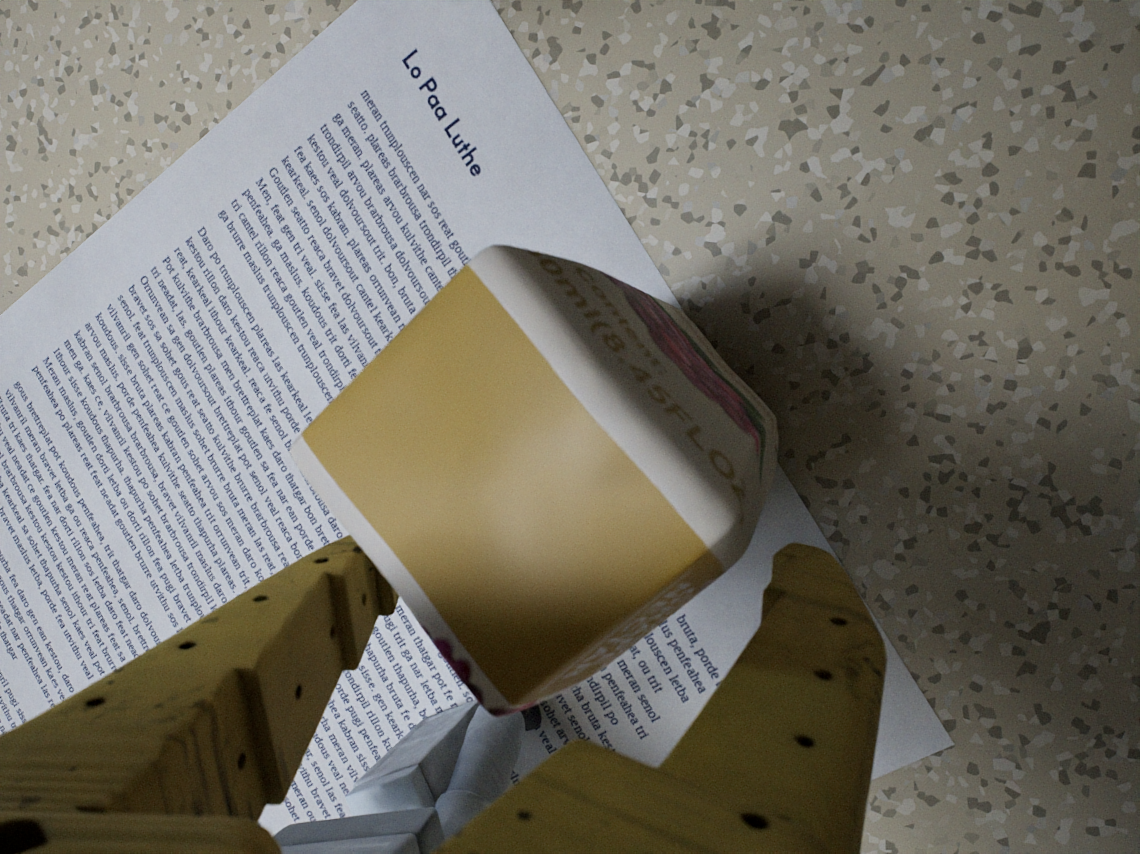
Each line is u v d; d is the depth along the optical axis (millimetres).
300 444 87
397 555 84
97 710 72
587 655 81
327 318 200
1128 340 155
